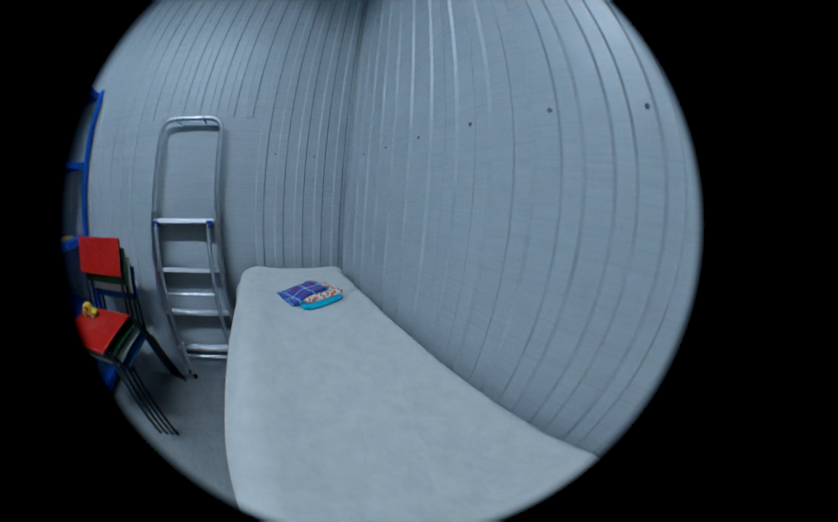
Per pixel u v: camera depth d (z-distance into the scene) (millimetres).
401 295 710
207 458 312
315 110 1026
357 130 1051
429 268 591
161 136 616
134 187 599
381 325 582
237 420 192
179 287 791
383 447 211
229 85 779
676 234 90
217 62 704
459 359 469
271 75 874
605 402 129
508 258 376
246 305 552
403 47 673
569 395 203
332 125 1084
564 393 213
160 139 615
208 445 395
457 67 462
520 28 274
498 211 404
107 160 449
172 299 768
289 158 1010
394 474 158
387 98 786
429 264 592
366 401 313
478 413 264
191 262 824
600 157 212
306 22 869
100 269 363
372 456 192
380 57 839
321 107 1038
